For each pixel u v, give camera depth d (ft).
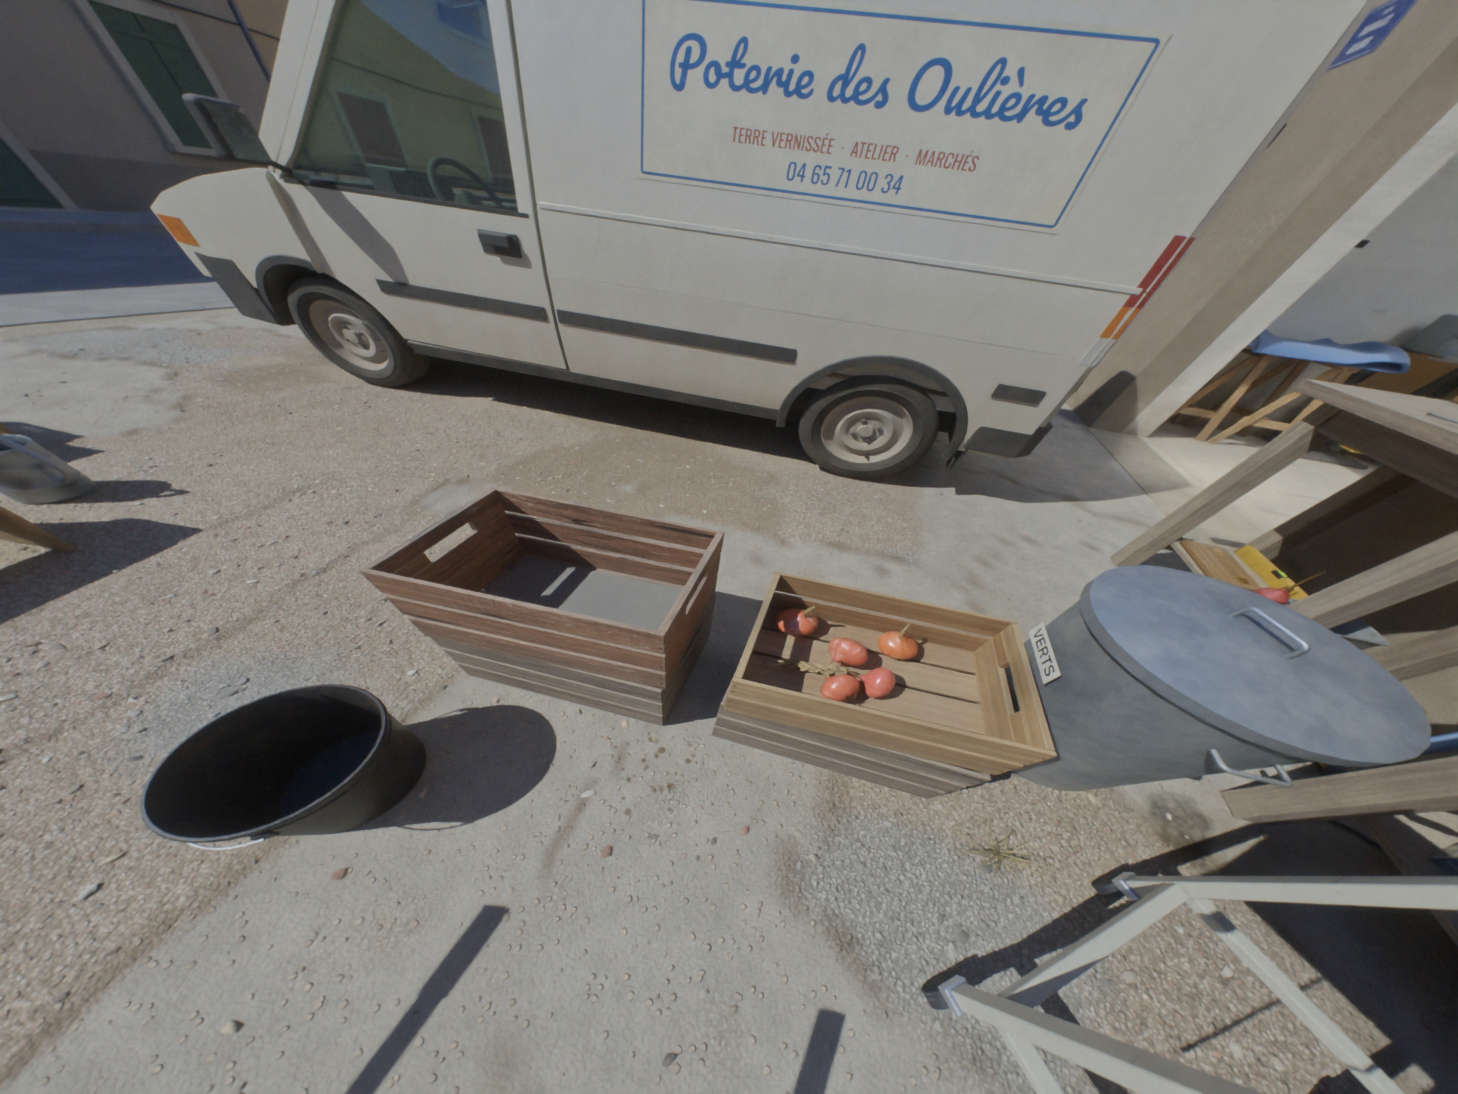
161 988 2.030
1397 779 2.542
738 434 7.925
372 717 2.879
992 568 5.455
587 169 4.602
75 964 2.057
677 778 3.032
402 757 2.584
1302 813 2.915
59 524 4.293
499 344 6.442
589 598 3.199
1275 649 2.193
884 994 2.285
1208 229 9.048
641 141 4.348
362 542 4.569
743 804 2.946
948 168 4.004
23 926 2.137
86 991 1.998
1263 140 3.654
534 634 2.426
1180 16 3.209
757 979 2.275
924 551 5.588
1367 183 6.735
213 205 5.792
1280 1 3.084
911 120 3.850
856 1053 2.108
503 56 4.136
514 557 3.413
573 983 2.191
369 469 5.676
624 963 2.269
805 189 4.325
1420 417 3.172
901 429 6.244
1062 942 2.542
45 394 6.279
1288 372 10.451
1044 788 3.268
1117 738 2.453
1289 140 7.791
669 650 2.369
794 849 2.767
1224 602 2.485
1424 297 8.947
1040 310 4.585
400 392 7.738
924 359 5.210
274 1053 1.920
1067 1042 1.501
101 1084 1.807
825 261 4.696
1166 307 9.429
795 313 5.144
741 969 2.299
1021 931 2.563
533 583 3.257
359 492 5.252
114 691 3.074
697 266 5.008
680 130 4.229
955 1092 2.048
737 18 3.670
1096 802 3.214
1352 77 6.985
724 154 4.278
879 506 6.390
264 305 6.912
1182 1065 1.225
